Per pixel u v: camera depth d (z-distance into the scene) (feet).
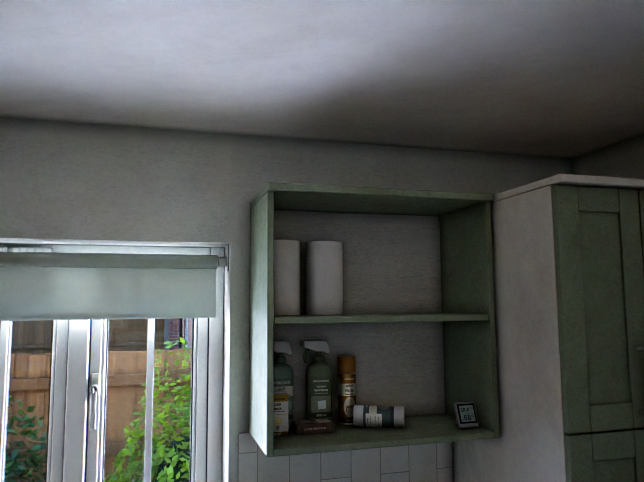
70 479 5.669
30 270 5.591
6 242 5.686
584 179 4.754
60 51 4.000
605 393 4.687
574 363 4.611
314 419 5.544
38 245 5.833
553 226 4.774
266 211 5.022
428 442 5.165
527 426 5.028
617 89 4.800
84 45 3.910
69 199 5.472
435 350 6.322
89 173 5.548
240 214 5.919
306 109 5.239
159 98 4.931
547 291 4.812
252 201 5.795
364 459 5.979
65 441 5.694
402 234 6.361
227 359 5.881
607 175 6.593
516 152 6.812
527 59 4.190
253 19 3.569
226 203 5.890
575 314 4.664
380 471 6.014
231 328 5.769
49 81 4.536
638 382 4.766
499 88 4.757
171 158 5.783
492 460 5.535
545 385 4.809
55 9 3.430
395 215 6.362
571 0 3.371
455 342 6.098
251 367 5.612
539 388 4.883
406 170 6.507
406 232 6.377
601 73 4.459
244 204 5.942
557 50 4.043
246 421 5.712
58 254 5.562
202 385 6.179
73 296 5.675
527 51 4.056
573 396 4.576
